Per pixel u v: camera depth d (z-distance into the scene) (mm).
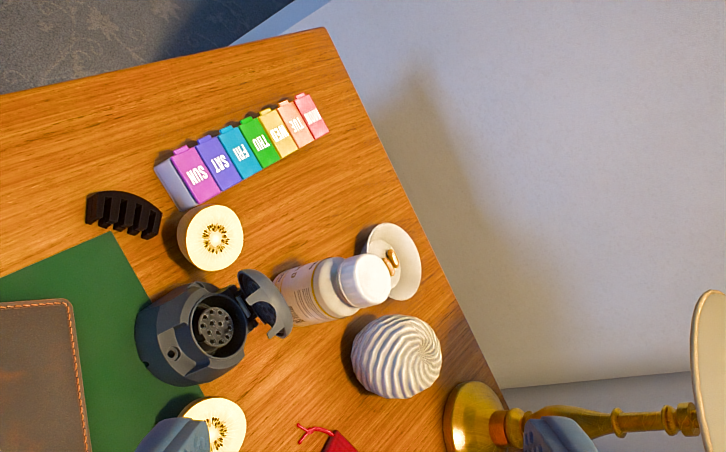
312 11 959
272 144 577
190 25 1563
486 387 743
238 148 547
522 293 959
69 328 424
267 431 530
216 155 528
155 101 529
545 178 869
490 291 988
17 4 1260
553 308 942
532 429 151
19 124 444
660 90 752
